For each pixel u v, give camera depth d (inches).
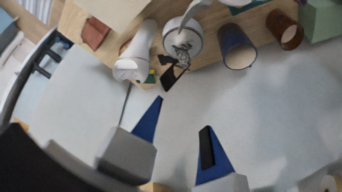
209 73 14.76
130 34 11.83
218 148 2.11
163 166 12.28
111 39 12.46
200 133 2.85
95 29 10.16
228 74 12.79
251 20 8.34
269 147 6.60
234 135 9.31
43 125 10.77
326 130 2.90
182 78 17.65
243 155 7.83
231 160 8.30
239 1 2.58
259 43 10.22
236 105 10.55
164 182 10.99
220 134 10.27
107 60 15.67
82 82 18.20
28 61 26.37
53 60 40.06
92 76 20.14
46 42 36.64
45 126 11.01
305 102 5.51
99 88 20.85
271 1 5.90
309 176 2.53
